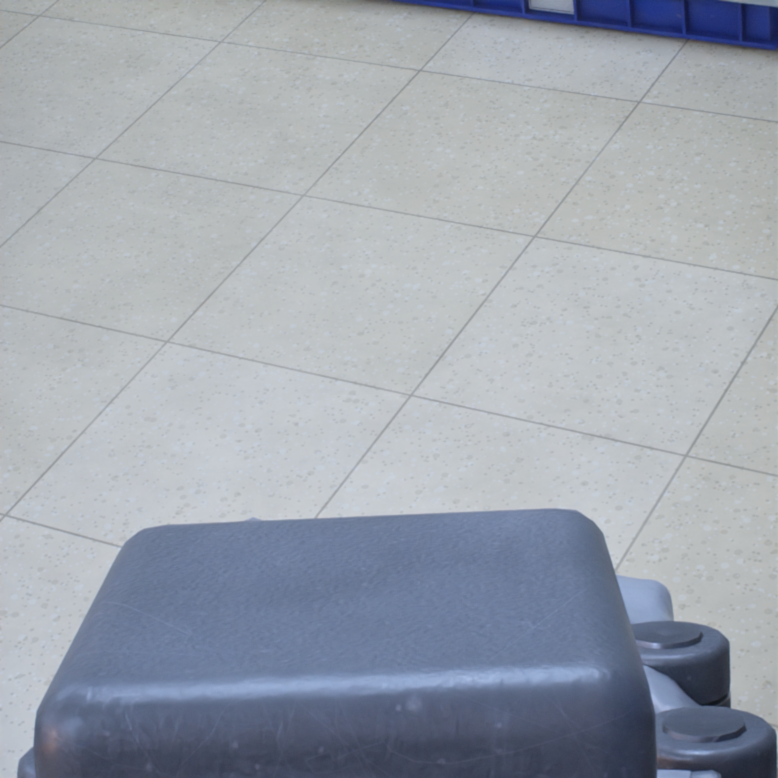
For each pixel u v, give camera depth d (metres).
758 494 2.012
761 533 1.969
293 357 2.280
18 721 1.904
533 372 2.205
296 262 2.423
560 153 2.531
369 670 0.109
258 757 0.108
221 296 2.389
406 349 2.265
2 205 2.606
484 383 2.201
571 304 2.290
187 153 2.645
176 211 2.542
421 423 2.163
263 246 2.458
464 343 2.260
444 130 2.608
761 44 2.643
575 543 0.131
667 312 2.256
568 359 2.214
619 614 0.119
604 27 2.738
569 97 2.630
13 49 2.927
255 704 0.108
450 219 2.451
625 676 0.109
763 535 1.966
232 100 2.735
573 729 0.107
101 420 2.237
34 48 2.921
